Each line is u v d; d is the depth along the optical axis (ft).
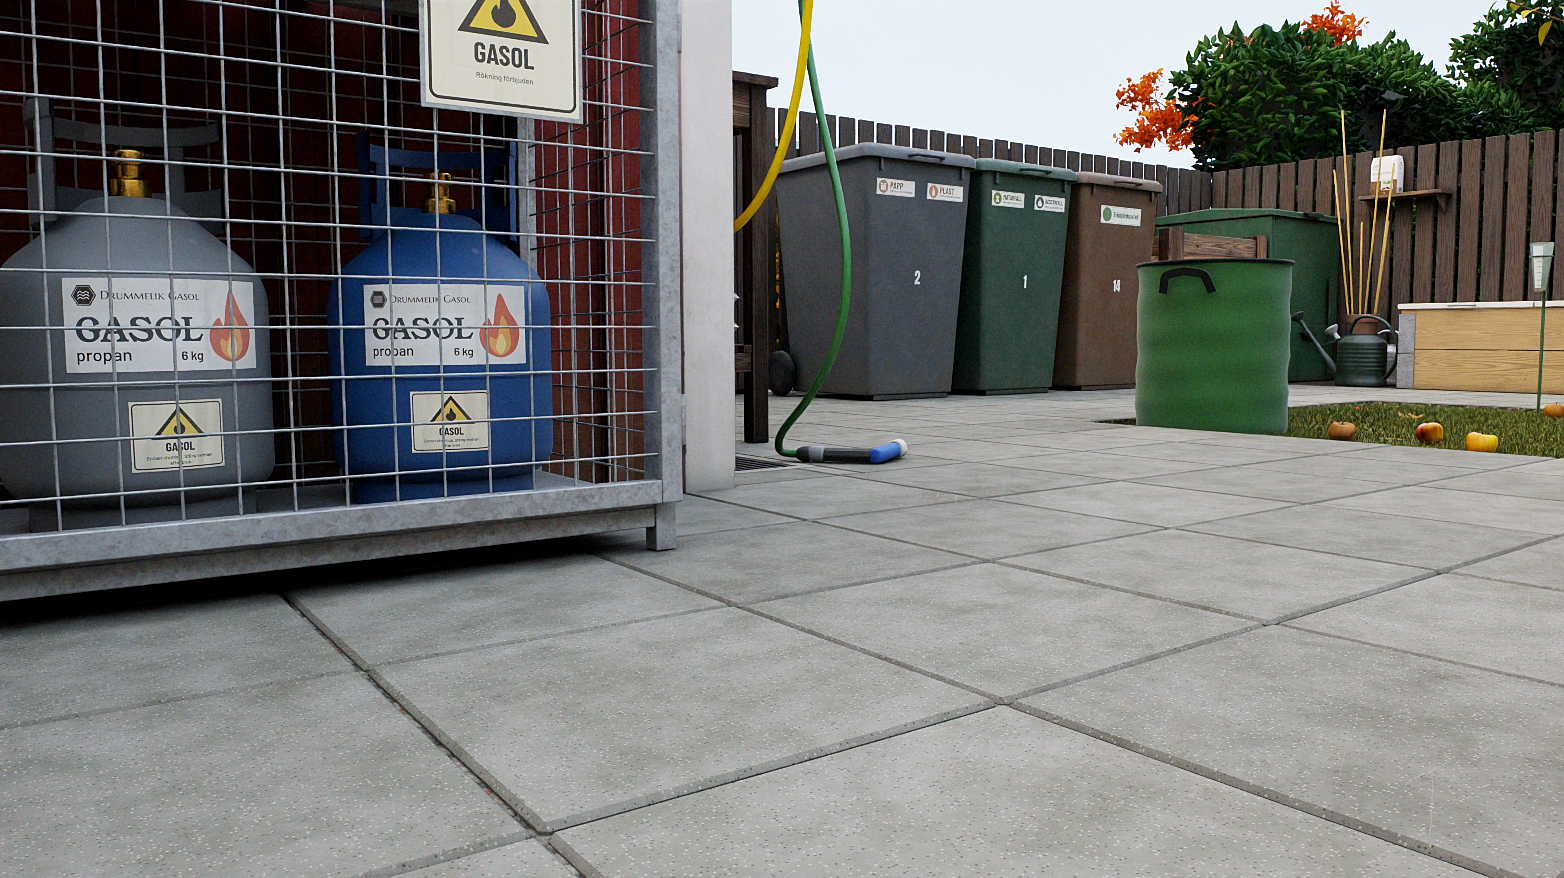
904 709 2.475
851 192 14.189
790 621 3.266
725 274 6.034
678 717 2.429
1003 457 7.658
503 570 3.980
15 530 3.725
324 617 3.303
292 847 1.801
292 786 2.051
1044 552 4.271
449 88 3.651
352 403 4.139
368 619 3.281
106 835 1.833
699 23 5.824
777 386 15.755
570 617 3.306
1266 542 4.446
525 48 3.795
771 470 6.978
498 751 2.227
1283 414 10.231
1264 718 2.390
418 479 4.144
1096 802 1.975
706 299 5.974
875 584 3.750
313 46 4.846
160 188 4.473
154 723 2.384
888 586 3.719
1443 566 3.944
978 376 15.632
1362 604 3.406
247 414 3.786
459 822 1.902
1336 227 20.491
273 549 3.499
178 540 3.258
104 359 3.427
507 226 4.631
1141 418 10.638
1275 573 3.858
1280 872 1.701
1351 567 3.944
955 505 5.486
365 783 2.069
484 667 2.801
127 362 3.454
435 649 2.964
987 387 15.664
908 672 2.749
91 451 3.442
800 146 16.688
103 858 1.750
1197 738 2.277
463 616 3.319
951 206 14.808
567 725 2.379
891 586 3.718
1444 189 18.853
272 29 4.689
